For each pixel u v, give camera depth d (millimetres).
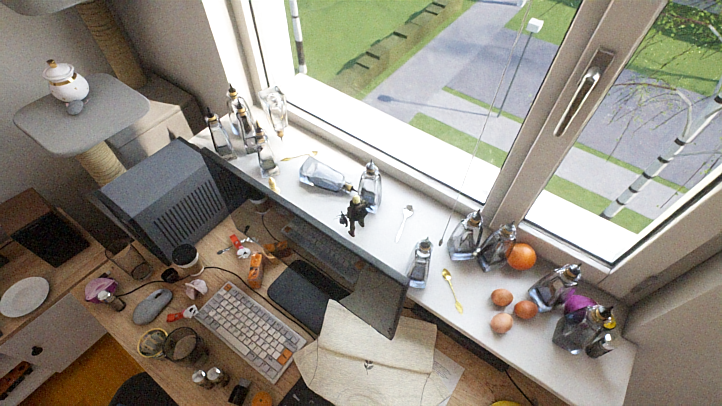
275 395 903
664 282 826
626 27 545
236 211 934
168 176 983
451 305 926
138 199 935
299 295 1046
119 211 911
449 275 973
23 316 1251
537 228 954
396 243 1031
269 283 1079
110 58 1312
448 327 970
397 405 892
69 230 1313
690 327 753
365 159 1206
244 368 938
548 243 931
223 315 999
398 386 918
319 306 1029
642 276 824
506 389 924
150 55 1461
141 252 1129
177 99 1394
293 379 926
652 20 538
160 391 1140
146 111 1098
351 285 780
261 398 854
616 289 896
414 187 1147
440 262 998
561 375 834
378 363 949
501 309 923
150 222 954
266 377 915
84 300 1034
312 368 933
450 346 984
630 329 867
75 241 1354
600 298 947
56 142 997
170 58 1371
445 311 916
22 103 1285
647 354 882
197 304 1036
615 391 816
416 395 907
